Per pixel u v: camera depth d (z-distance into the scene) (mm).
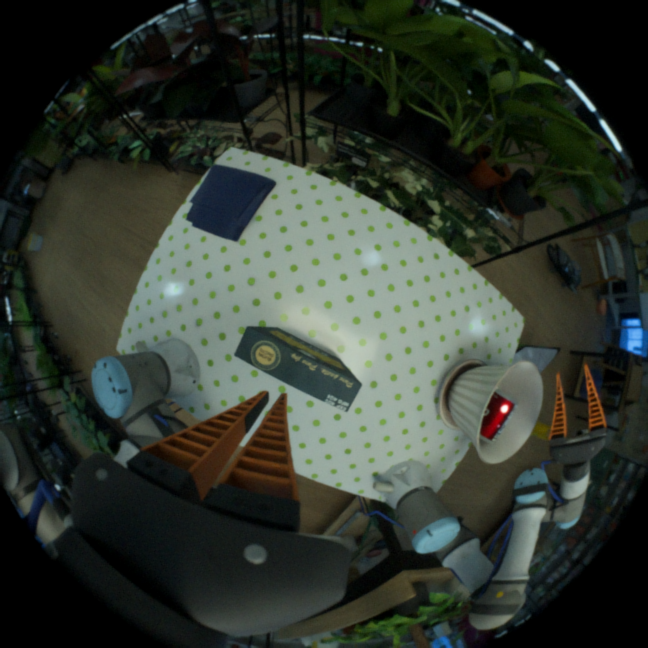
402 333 421
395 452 422
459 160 424
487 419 296
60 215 1033
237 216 387
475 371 349
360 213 415
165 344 351
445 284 425
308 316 411
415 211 847
